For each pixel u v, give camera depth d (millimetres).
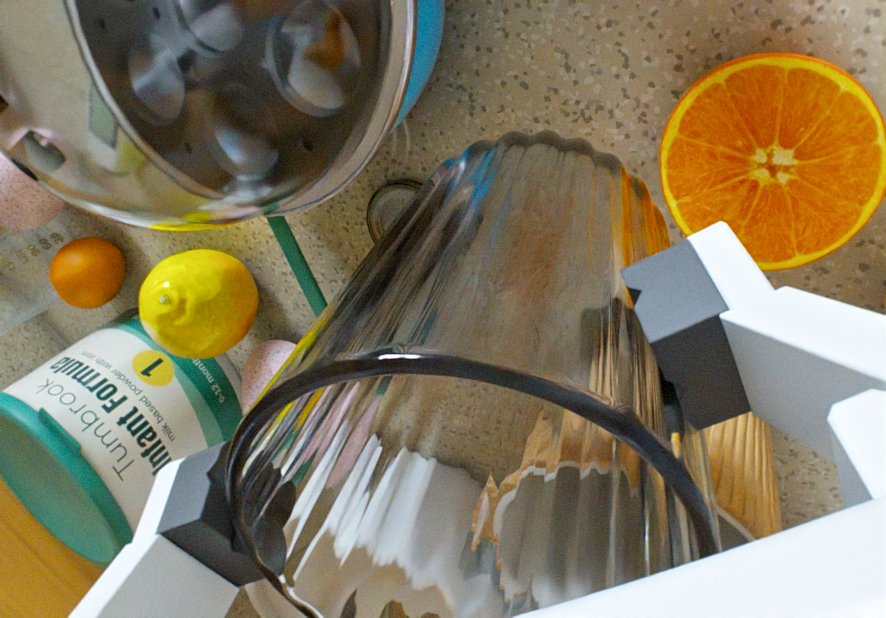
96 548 389
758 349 64
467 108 268
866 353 53
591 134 250
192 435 404
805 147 188
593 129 249
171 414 392
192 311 324
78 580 473
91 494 338
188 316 324
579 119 249
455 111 272
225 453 100
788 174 194
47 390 361
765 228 205
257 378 354
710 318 67
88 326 513
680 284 73
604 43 230
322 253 348
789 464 280
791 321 60
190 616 93
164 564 91
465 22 250
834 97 178
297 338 393
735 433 204
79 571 477
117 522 351
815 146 187
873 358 52
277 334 400
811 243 201
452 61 261
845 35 193
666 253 78
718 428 199
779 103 186
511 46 247
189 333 328
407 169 297
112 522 348
